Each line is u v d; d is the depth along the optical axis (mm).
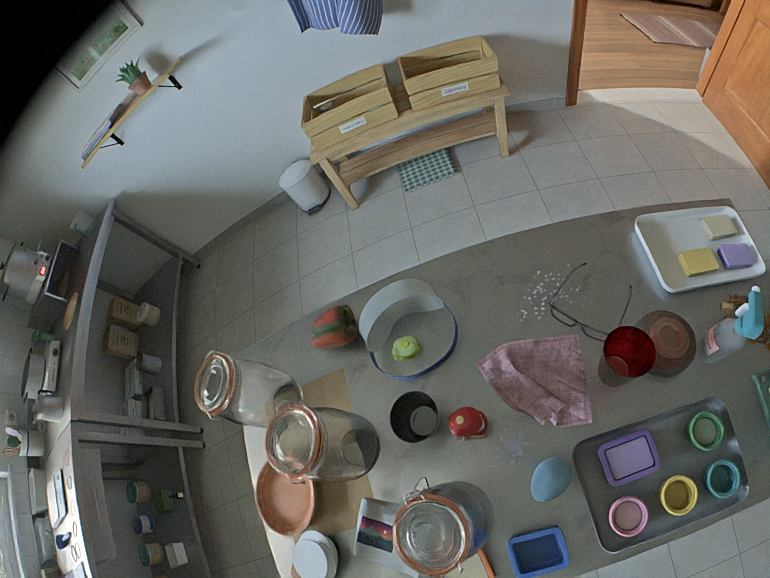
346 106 927
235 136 933
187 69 406
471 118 1427
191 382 1510
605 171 1559
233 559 1478
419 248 1537
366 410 627
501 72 1244
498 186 1552
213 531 1482
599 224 643
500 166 1557
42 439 576
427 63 1022
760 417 631
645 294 638
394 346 612
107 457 1079
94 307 989
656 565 1493
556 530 586
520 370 629
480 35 931
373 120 1064
